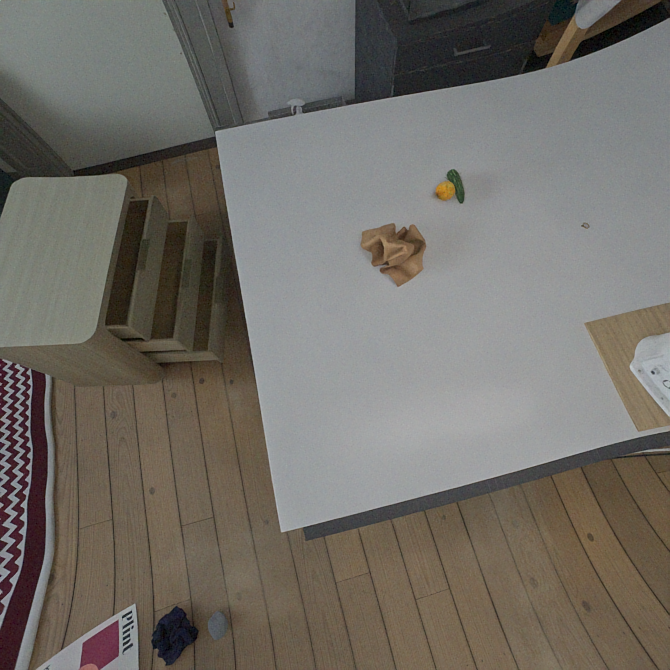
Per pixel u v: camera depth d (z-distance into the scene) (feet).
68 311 4.514
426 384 3.342
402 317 3.579
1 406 5.980
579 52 7.483
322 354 3.468
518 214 3.963
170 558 5.169
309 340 3.521
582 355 3.398
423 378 3.362
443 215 3.982
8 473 5.616
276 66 6.701
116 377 5.651
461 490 3.036
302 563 5.112
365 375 3.386
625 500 5.274
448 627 4.802
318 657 4.730
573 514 5.225
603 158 4.211
